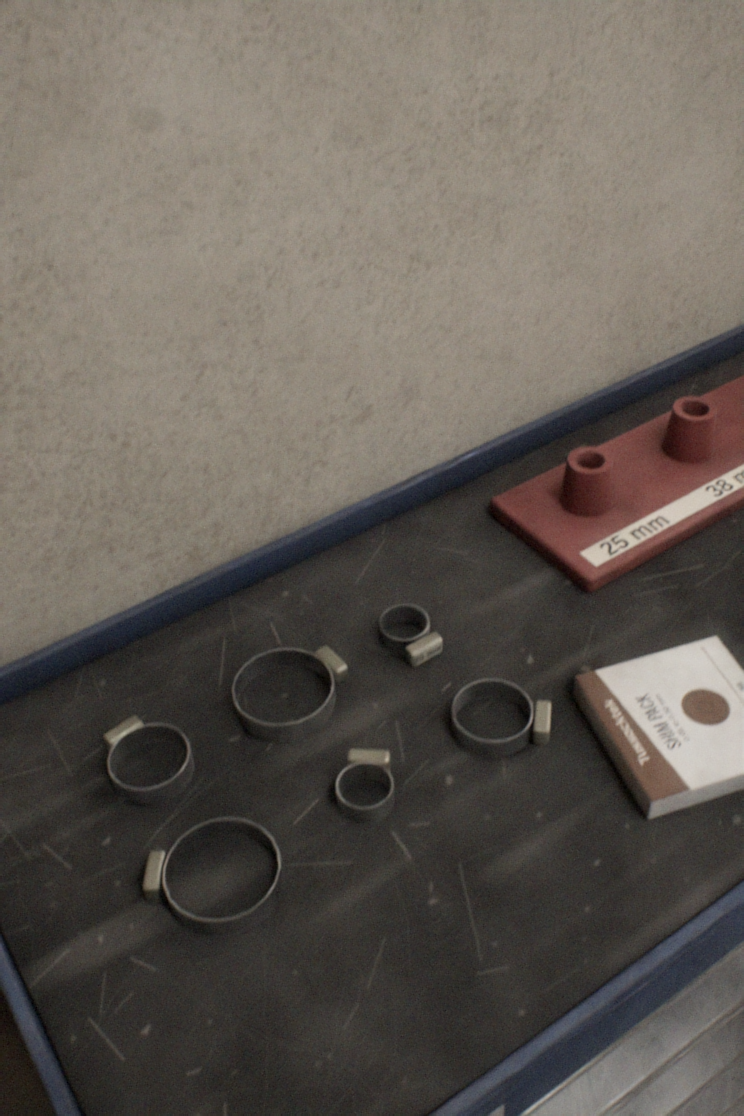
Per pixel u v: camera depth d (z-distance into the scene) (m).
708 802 0.491
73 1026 0.429
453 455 0.688
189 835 0.482
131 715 0.549
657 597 0.591
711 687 0.523
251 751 0.528
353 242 0.553
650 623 0.577
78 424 0.519
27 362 0.486
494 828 0.487
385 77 0.510
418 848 0.482
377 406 0.626
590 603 0.591
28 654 0.561
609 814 0.489
